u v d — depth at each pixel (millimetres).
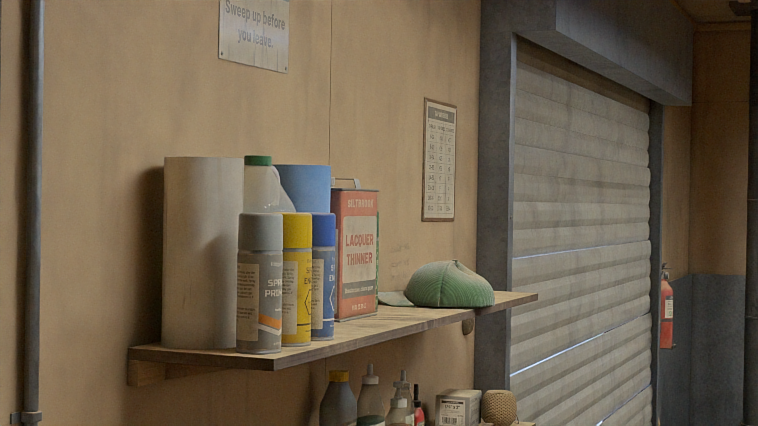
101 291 1689
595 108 4508
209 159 1741
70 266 1623
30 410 1526
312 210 2055
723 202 6893
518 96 3541
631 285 5142
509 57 3227
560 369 3950
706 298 6901
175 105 1857
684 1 6224
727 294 6856
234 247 1770
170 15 1839
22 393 1536
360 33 2511
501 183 3236
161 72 1819
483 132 3255
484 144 3254
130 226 1751
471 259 3230
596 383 4496
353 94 2484
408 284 2538
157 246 1818
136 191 1764
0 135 1488
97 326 1682
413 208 2819
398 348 2748
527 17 3208
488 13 3249
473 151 3227
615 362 4789
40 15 1523
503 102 3233
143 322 1788
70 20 1612
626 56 4066
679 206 6609
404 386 2488
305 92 2276
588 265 4353
